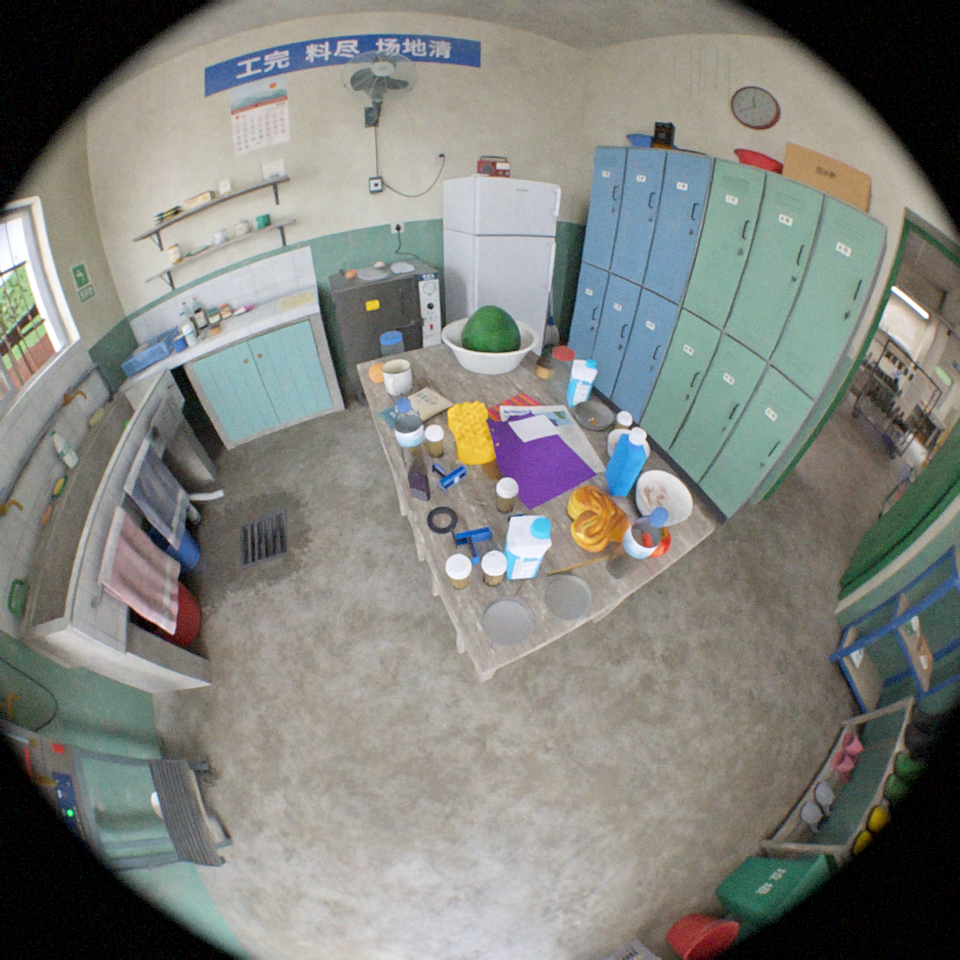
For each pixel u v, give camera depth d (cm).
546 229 162.6
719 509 152.9
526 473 78.0
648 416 184.7
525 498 73.3
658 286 140.6
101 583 48.3
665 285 136.1
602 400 225.6
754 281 89.6
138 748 48.8
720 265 101.6
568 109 136.4
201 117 57.8
